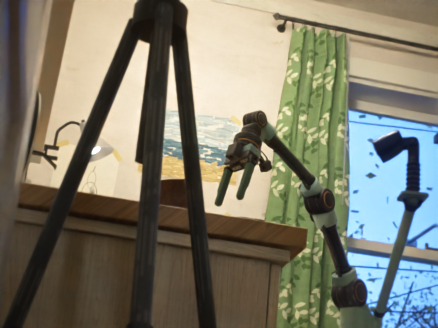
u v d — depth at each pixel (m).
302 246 1.723
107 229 1.660
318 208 2.572
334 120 3.714
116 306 1.632
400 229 2.319
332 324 3.435
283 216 3.521
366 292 2.625
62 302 1.613
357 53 3.924
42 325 1.593
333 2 3.956
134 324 1.106
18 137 0.797
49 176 3.455
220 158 3.630
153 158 1.244
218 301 1.676
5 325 1.318
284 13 3.894
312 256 3.513
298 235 1.727
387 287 2.436
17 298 1.328
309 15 3.914
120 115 3.595
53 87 2.546
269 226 1.720
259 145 2.402
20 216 1.632
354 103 4.009
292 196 3.527
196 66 3.734
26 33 0.681
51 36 2.290
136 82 3.654
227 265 1.702
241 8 3.866
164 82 1.321
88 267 1.643
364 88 3.918
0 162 0.763
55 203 1.367
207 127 3.660
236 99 3.728
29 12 0.679
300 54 3.706
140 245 1.171
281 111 3.663
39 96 2.384
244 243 1.710
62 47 2.336
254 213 3.592
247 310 1.683
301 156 3.586
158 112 1.288
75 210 1.647
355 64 3.881
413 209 2.267
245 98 3.739
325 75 3.743
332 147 3.684
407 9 3.955
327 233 2.595
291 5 3.897
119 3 3.746
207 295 1.384
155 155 1.247
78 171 1.379
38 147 2.943
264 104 3.749
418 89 3.924
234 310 1.678
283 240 1.718
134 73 3.664
